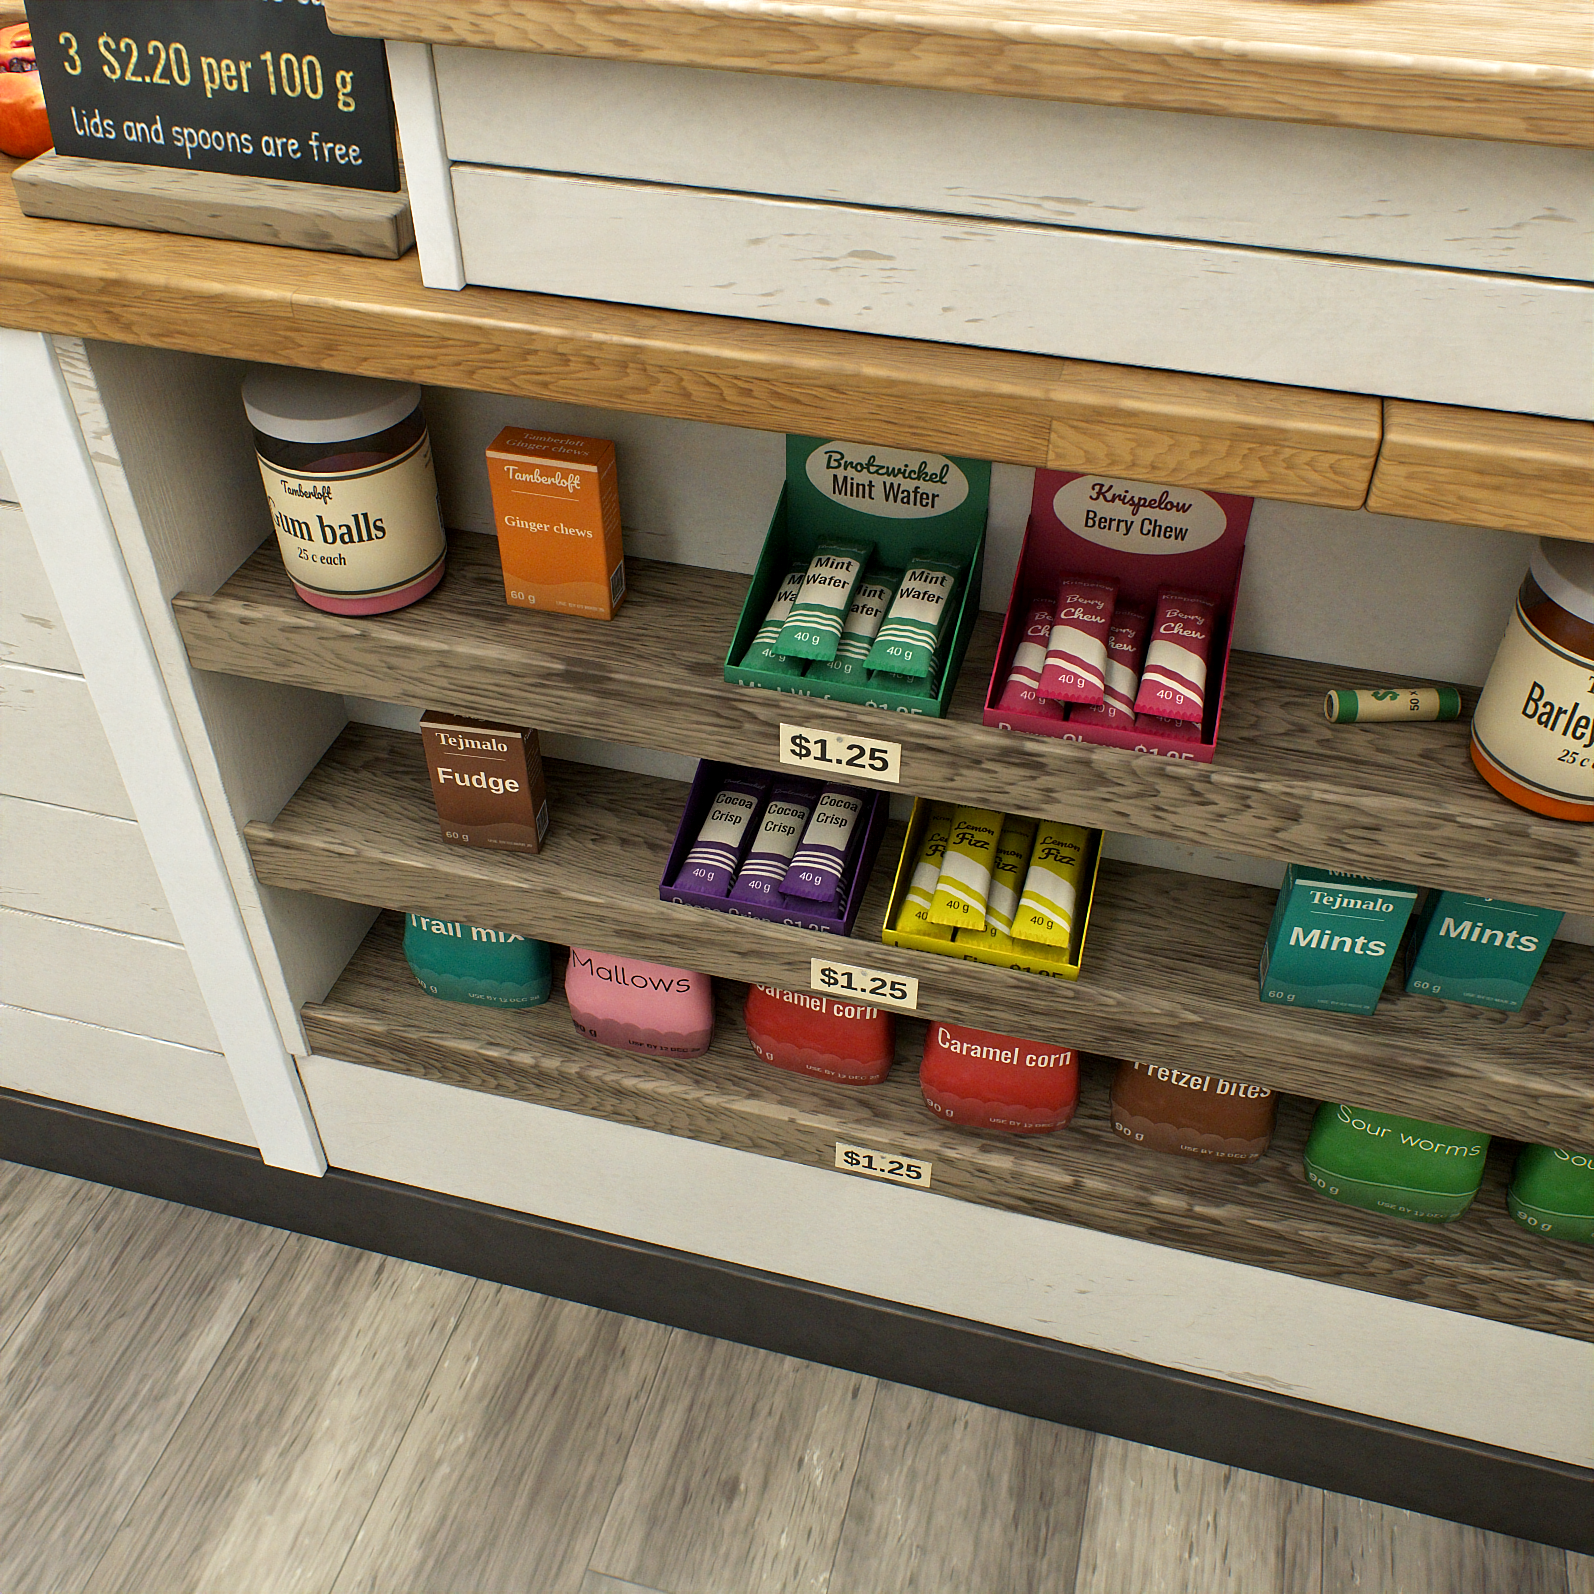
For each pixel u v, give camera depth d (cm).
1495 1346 110.9
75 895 120.5
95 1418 131.6
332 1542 124.2
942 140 68.4
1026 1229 116.4
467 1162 130.6
